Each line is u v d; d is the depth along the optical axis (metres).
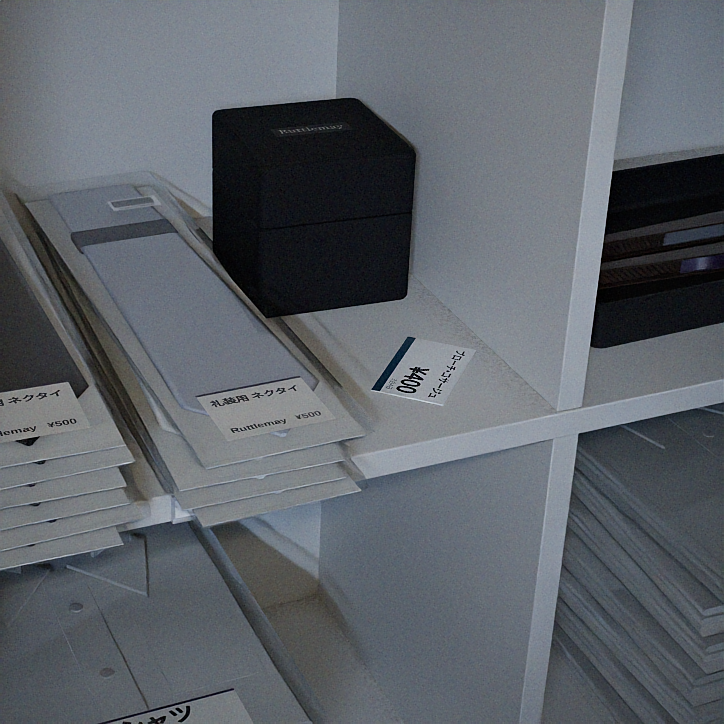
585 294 0.935
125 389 0.921
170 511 0.878
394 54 1.098
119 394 0.940
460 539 1.133
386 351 1.030
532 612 1.048
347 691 1.328
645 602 1.236
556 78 0.904
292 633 1.393
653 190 1.252
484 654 1.129
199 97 1.160
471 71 0.998
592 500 1.292
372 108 1.147
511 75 0.951
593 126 0.879
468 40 0.994
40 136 1.122
